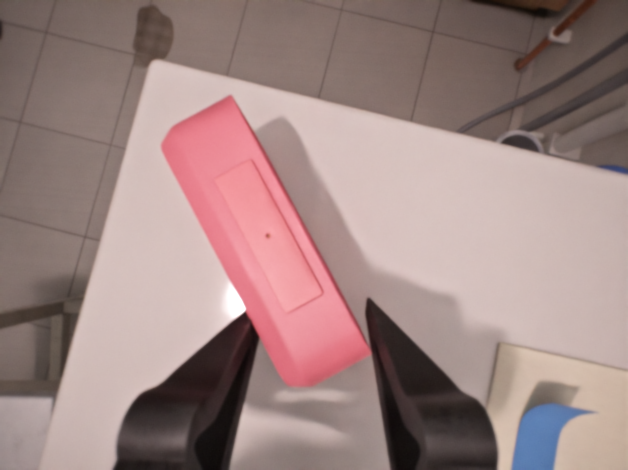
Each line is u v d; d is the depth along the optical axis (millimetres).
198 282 214
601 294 211
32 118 1089
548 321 211
